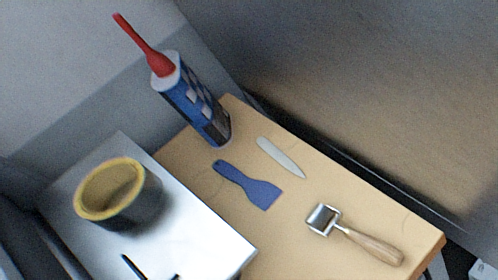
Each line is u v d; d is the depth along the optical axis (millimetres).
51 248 577
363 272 650
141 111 805
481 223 597
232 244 532
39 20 624
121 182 605
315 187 744
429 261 677
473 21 297
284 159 780
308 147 792
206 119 763
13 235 515
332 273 657
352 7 383
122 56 733
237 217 736
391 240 671
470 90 364
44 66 655
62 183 629
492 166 445
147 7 727
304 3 435
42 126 692
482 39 305
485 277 1207
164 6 747
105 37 700
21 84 644
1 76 621
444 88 388
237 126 847
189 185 788
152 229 562
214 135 794
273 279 667
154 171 614
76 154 753
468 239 694
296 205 731
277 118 959
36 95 665
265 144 806
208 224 553
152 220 570
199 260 528
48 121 695
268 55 631
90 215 538
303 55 544
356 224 695
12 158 681
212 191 773
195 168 807
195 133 854
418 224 678
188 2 684
